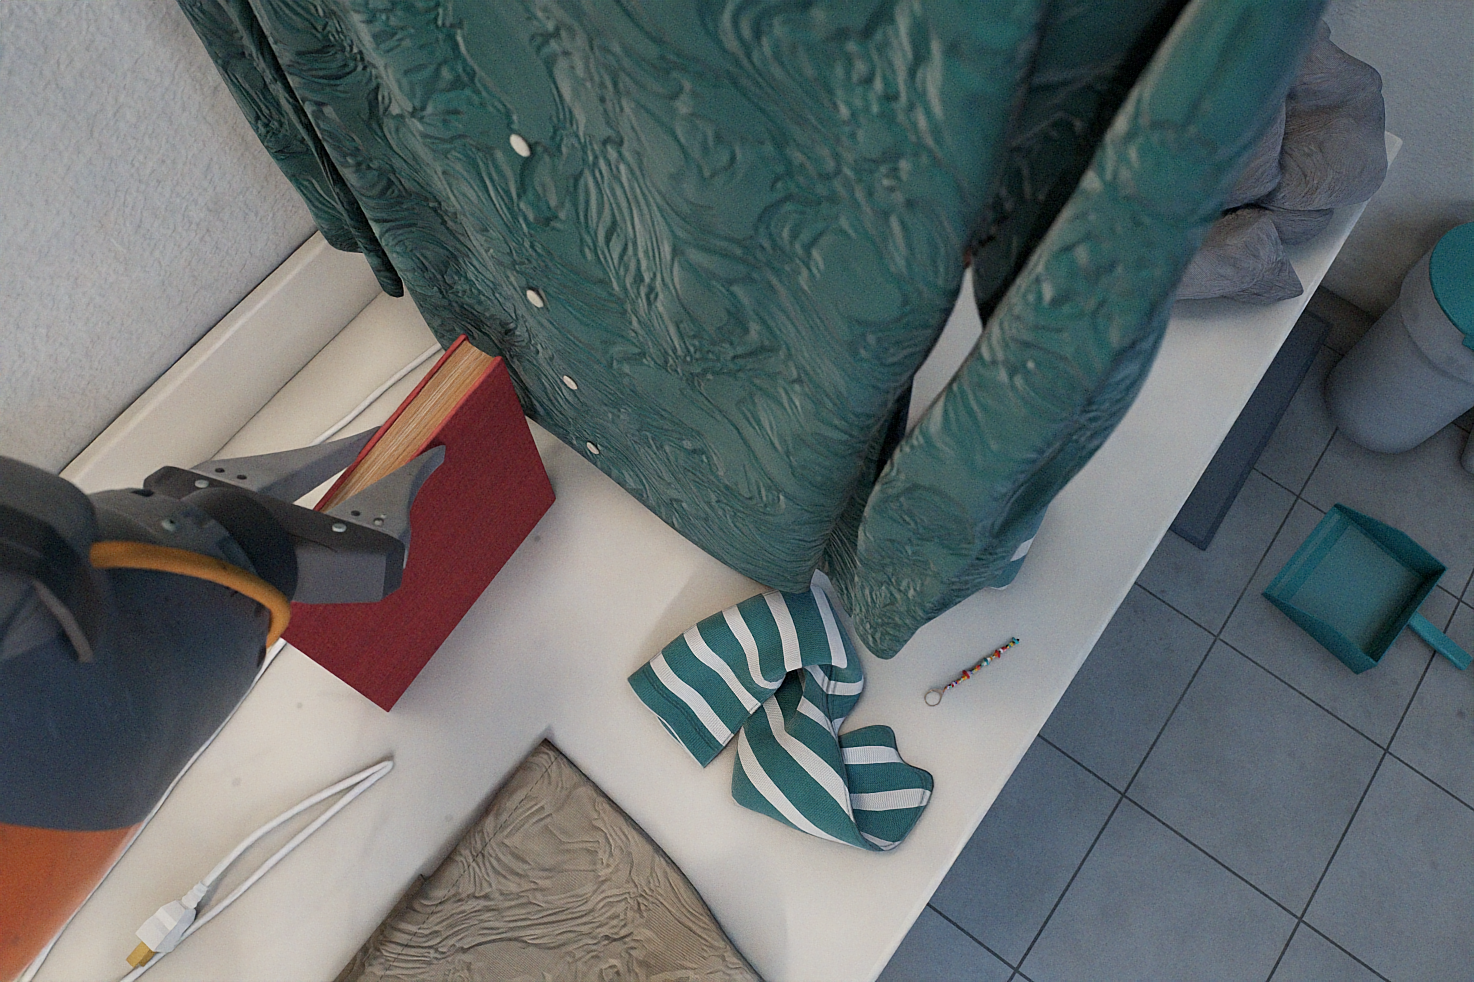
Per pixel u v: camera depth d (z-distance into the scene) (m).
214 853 0.694
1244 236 0.793
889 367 0.342
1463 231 1.554
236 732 0.726
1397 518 1.773
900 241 0.288
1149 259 0.232
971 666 0.747
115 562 0.298
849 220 0.299
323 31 0.452
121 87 0.580
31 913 0.280
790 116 0.279
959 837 0.702
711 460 0.532
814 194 0.300
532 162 0.425
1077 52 0.219
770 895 0.688
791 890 0.689
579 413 0.658
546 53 0.363
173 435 0.755
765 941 0.677
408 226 0.565
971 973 1.500
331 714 0.731
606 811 0.704
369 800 0.709
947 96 0.232
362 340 0.846
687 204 0.348
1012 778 1.607
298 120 0.538
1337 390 1.818
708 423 0.502
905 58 0.234
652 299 0.435
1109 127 0.242
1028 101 0.237
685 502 0.621
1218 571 1.735
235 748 0.721
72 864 0.289
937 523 0.411
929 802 0.711
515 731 0.728
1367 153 0.811
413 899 0.676
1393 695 1.656
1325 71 0.812
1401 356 1.638
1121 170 0.216
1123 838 1.573
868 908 0.685
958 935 1.520
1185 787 1.601
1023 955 1.510
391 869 0.692
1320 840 1.570
